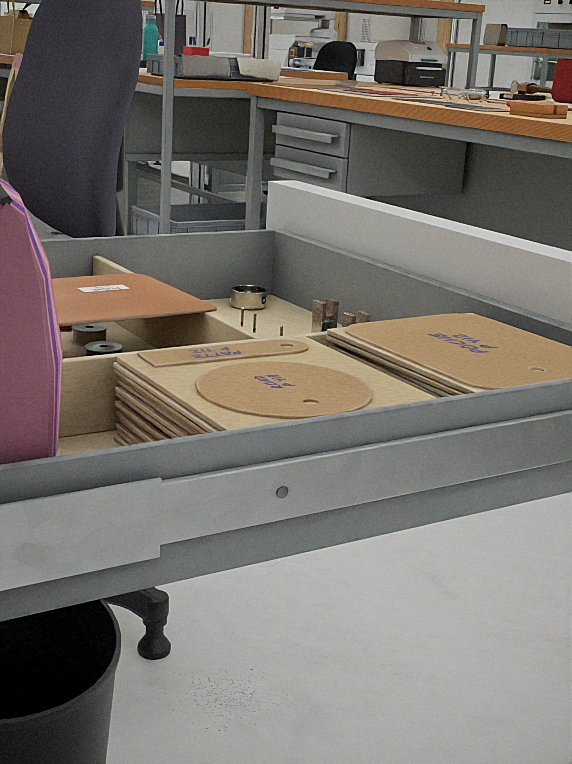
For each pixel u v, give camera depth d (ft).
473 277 2.472
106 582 1.475
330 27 40.274
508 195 11.721
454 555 6.793
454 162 12.040
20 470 1.361
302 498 1.595
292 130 11.827
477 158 12.071
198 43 17.568
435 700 5.274
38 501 1.360
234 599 6.105
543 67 22.770
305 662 5.529
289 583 6.321
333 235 2.933
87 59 4.869
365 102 10.784
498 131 9.308
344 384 1.847
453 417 1.729
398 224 2.686
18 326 1.340
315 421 1.585
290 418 1.677
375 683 5.384
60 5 5.122
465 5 14.147
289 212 3.109
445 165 11.986
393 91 12.654
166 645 5.501
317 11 37.272
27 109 5.305
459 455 1.740
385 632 5.856
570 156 8.647
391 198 13.472
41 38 5.260
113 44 4.513
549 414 1.834
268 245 3.129
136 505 1.437
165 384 1.806
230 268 3.084
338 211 2.900
